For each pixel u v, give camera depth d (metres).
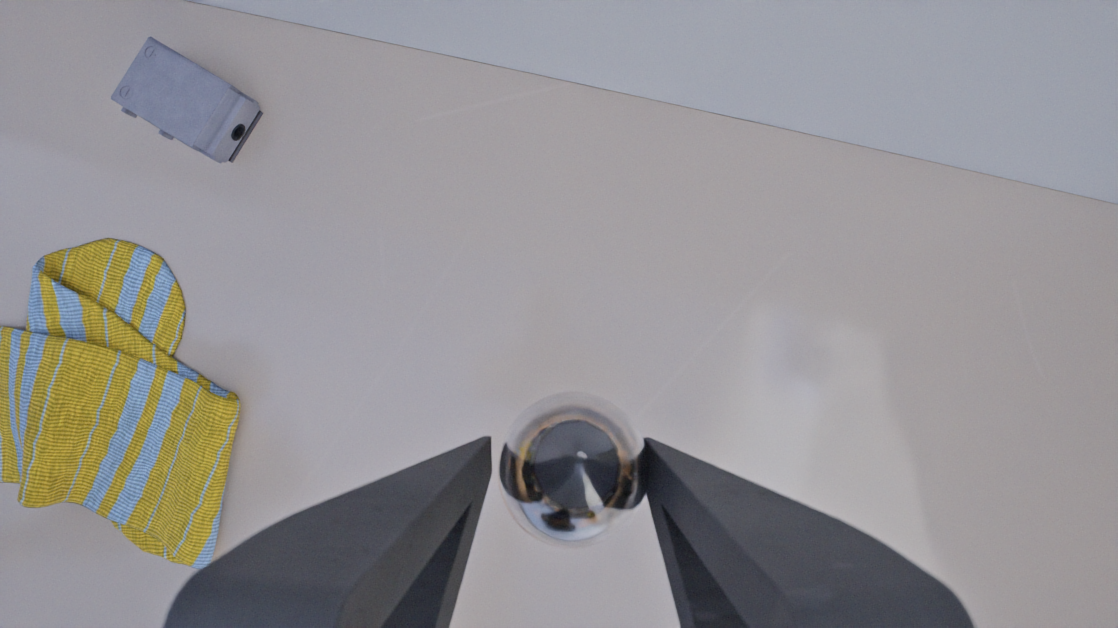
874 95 0.282
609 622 0.339
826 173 0.347
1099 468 0.346
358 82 0.343
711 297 0.344
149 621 0.334
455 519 0.112
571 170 0.344
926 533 0.343
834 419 0.344
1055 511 0.345
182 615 0.066
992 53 0.228
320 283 0.340
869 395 0.344
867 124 0.316
